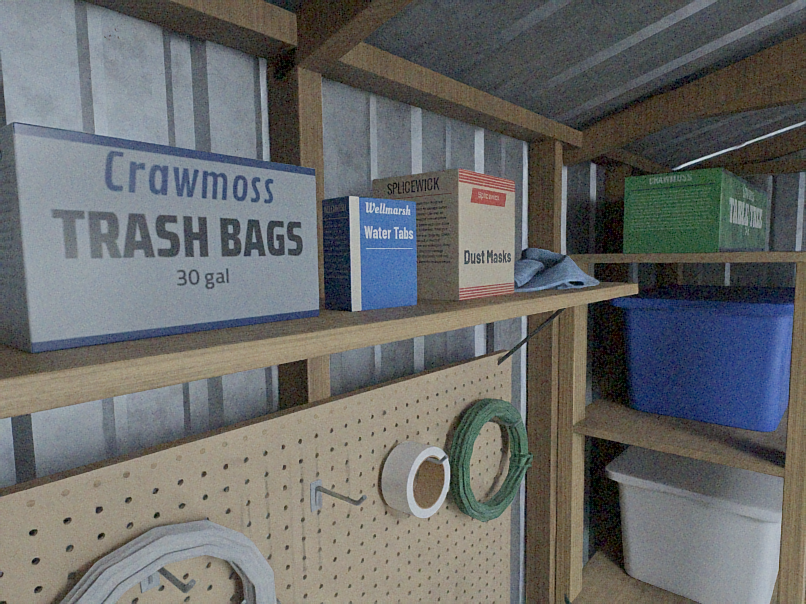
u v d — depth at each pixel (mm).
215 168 383
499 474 1024
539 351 1247
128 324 341
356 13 571
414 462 729
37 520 442
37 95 500
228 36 610
